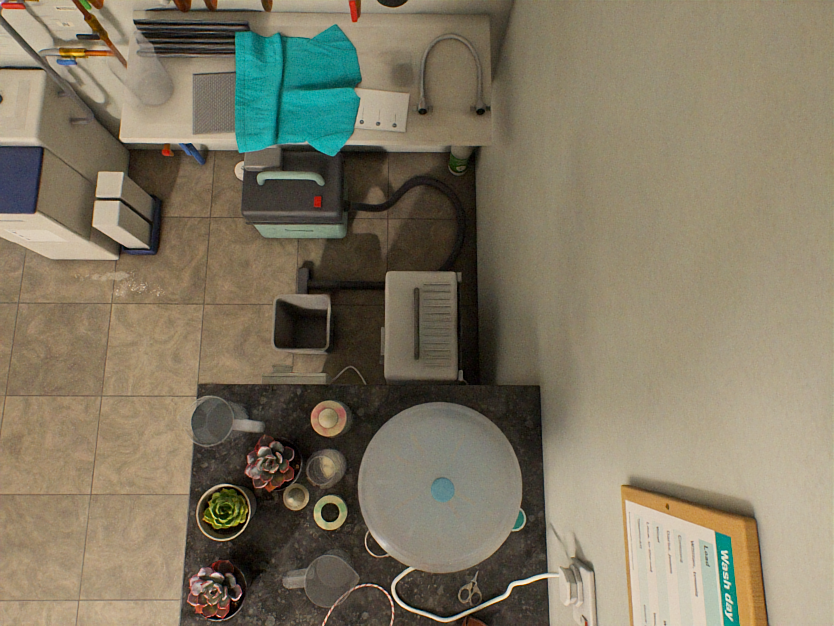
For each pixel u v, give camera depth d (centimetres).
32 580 181.6
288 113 134.2
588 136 77.6
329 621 96.9
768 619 38.7
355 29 138.8
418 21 139.4
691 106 49.4
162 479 187.7
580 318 80.7
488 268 173.5
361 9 138.7
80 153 177.2
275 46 136.1
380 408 103.8
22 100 158.6
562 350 90.0
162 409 192.0
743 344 41.6
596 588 73.4
